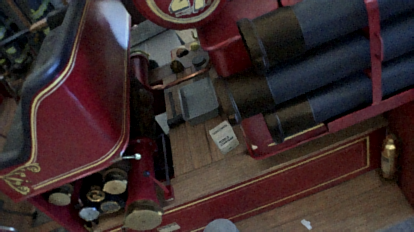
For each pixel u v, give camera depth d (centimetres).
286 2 114.4
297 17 91.1
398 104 114.5
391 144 142.0
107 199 156.5
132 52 246.1
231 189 165.9
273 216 182.1
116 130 129.0
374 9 87.1
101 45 145.5
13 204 181.0
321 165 166.4
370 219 161.5
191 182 169.1
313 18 90.4
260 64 91.6
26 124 108.3
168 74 239.8
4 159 117.5
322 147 155.9
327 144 156.0
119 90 146.9
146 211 148.2
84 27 133.5
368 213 164.0
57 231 166.4
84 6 142.0
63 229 166.0
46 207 145.4
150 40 474.4
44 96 104.1
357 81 110.7
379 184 171.9
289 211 180.7
